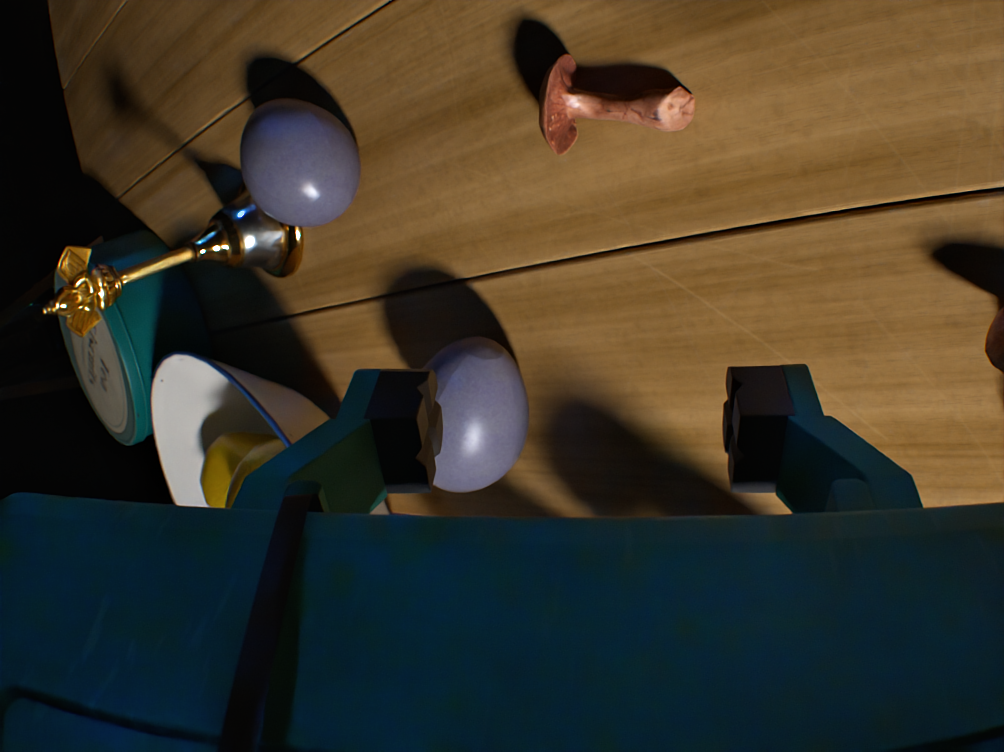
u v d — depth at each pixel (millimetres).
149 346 594
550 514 427
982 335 243
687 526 106
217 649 93
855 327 276
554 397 393
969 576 92
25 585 101
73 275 414
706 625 92
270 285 535
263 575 99
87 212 2886
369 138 413
